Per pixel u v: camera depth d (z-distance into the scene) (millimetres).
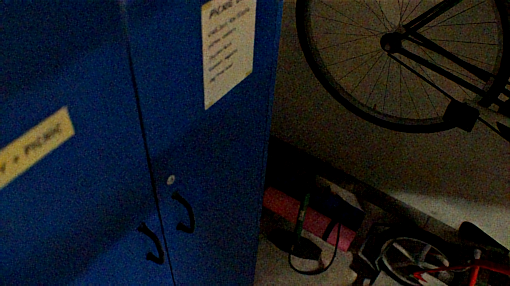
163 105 662
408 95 1689
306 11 1338
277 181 2167
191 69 683
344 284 1863
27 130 457
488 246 1416
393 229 1692
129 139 626
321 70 1442
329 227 1953
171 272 981
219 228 1107
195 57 677
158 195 769
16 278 536
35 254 551
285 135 2275
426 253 1658
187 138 768
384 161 1969
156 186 750
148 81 605
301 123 2151
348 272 1907
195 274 1110
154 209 779
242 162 1039
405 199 2027
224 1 671
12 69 407
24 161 470
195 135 788
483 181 1698
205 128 808
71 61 469
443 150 1736
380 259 1837
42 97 456
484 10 1315
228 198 1066
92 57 494
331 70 1849
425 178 1879
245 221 1264
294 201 2053
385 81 1717
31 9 395
